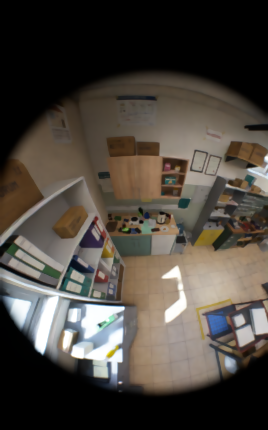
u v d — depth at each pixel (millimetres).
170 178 1232
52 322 424
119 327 605
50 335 377
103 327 530
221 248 2262
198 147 1067
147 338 1113
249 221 2061
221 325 1082
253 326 647
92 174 1183
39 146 372
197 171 1330
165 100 644
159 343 1063
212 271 1979
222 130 858
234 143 890
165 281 1824
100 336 533
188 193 1650
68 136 599
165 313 1403
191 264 2112
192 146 1061
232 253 2343
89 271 740
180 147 1076
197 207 1908
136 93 567
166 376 705
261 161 907
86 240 864
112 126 820
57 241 579
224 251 2393
